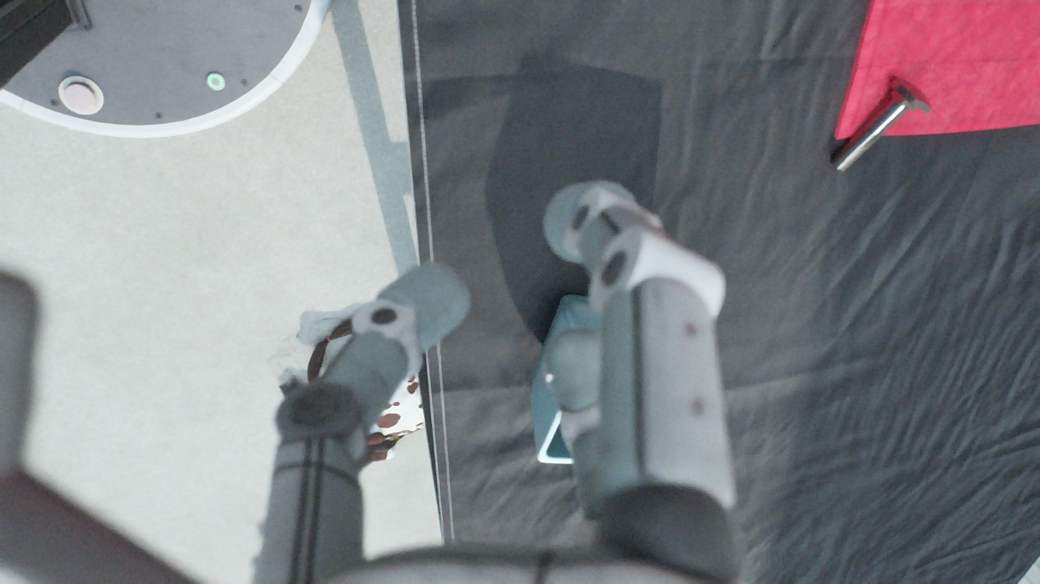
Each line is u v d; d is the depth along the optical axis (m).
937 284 0.542
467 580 0.067
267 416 1.499
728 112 0.411
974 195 0.494
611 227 0.117
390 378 0.138
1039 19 0.413
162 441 1.478
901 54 0.408
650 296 0.096
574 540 0.645
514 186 0.410
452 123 0.379
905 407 0.633
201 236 1.220
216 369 1.397
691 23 0.374
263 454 1.563
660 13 0.367
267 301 1.328
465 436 0.529
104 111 0.838
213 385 1.419
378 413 0.135
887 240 0.502
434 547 0.073
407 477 1.712
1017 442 0.717
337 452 0.118
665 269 0.100
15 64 0.619
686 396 0.084
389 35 1.087
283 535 0.104
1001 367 0.629
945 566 0.861
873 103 0.424
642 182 0.428
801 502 0.692
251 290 1.306
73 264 1.199
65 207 1.137
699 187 0.439
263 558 0.102
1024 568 0.923
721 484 0.079
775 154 0.436
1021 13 0.408
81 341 1.292
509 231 0.428
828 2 0.383
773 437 0.616
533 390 0.457
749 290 0.502
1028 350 0.622
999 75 0.432
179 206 1.179
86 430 1.418
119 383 1.366
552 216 0.144
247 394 1.452
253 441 1.534
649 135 0.409
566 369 0.166
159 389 1.396
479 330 0.470
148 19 0.789
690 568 0.071
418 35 0.348
